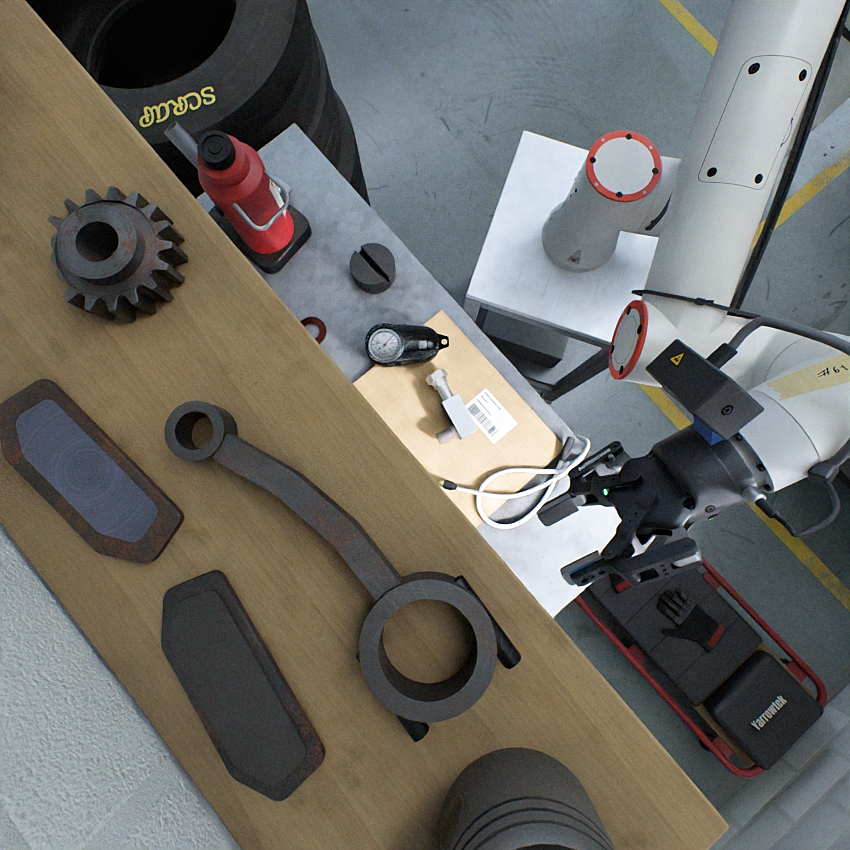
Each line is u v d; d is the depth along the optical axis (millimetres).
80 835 196
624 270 905
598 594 1406
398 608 259
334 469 268
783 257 1645
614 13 1748
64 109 292
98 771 218
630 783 249
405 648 257
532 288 901
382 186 1674
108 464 263
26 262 281
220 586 256
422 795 249
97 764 220
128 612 259
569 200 785
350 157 1220
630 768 250
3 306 278
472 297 905
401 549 263
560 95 1713
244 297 279
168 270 262
